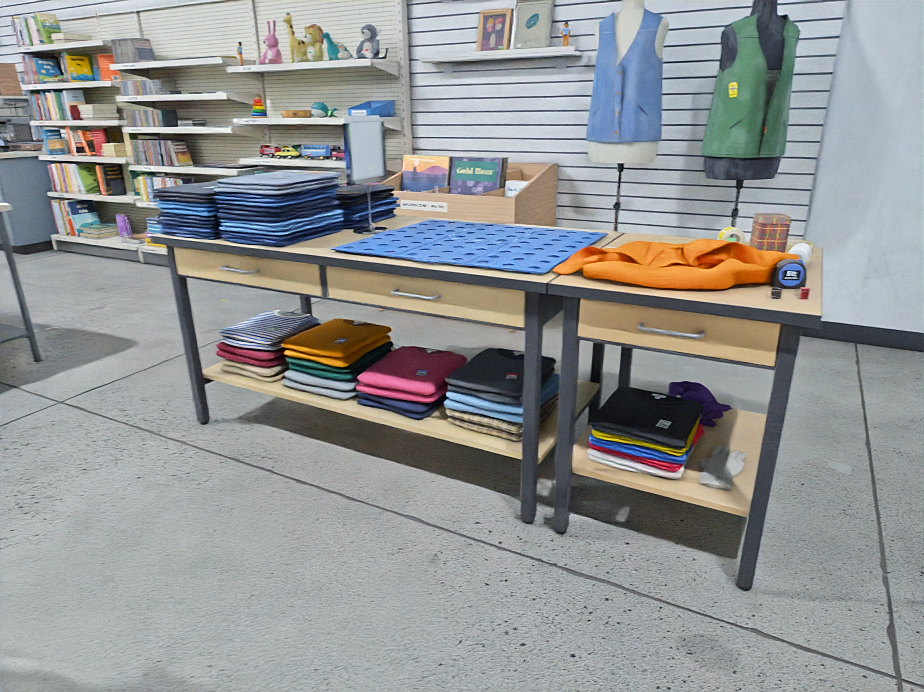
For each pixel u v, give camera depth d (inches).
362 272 73.89
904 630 58.72
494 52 138.62
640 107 118.96
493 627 59.67
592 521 74.71
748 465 70.43
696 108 128.30
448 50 149.17
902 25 109.62
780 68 107.85
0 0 220.44
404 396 81.46
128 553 70.34
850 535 71.70
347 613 61.56
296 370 91.38
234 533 73.43
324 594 64.01
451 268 67.68
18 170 212.87
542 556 69.01
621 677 54.28
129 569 67.88
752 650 56.79
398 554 69.61
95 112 197.97
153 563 68.73
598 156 126.28
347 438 94.29
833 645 57.20
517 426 75.28
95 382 115.03
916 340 123.66
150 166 189.67
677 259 62.57
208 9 176.56
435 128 157.28
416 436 94.60
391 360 87.94
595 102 123.32
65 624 60.69
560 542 71.18
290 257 76.73
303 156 165.05
